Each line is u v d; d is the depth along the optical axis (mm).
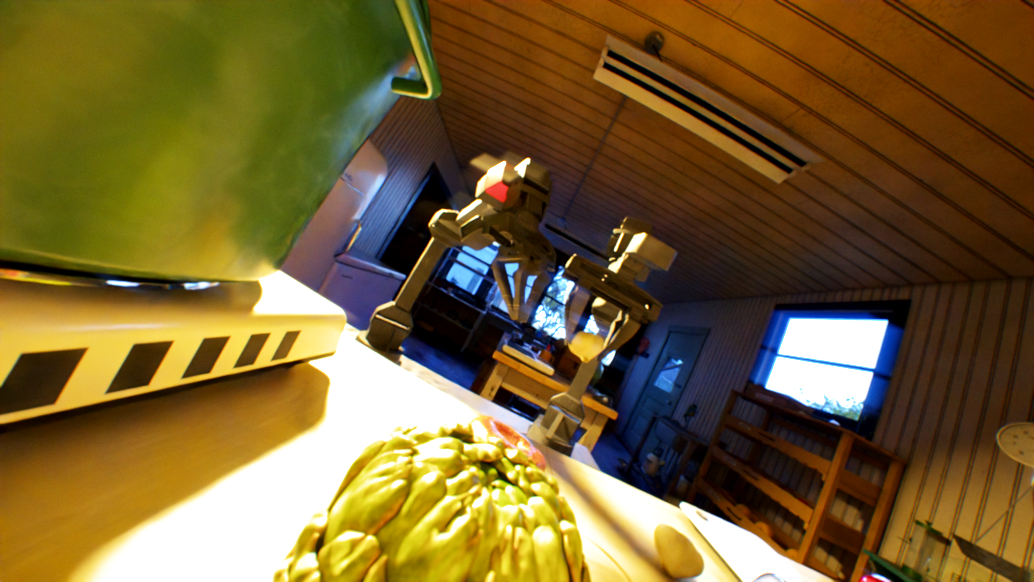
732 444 2405
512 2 1374
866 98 992
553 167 2793
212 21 88
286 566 80
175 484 111
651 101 1328
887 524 1291
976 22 688
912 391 1452
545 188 389
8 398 78
